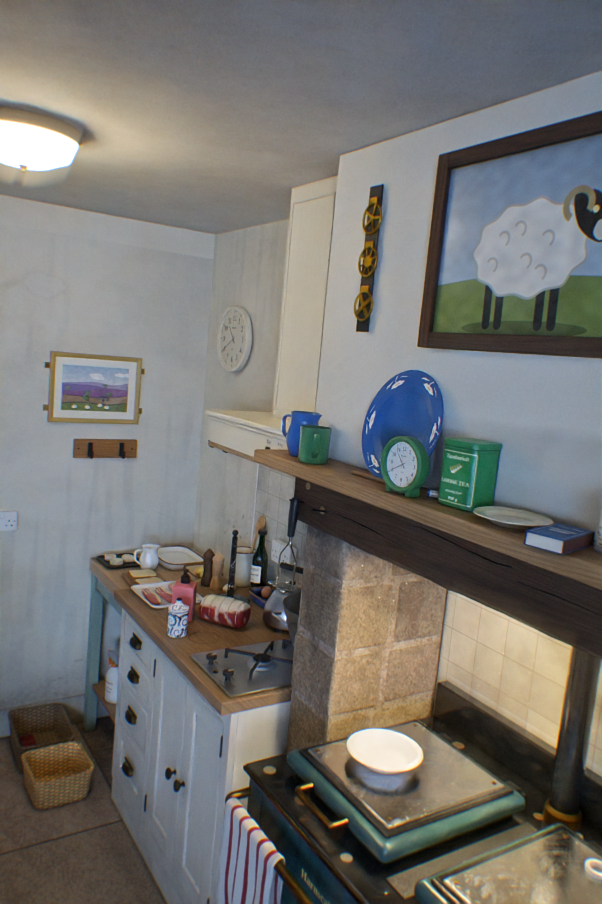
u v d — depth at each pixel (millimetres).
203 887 2210
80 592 3468
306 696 2058
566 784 1641
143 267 3366
